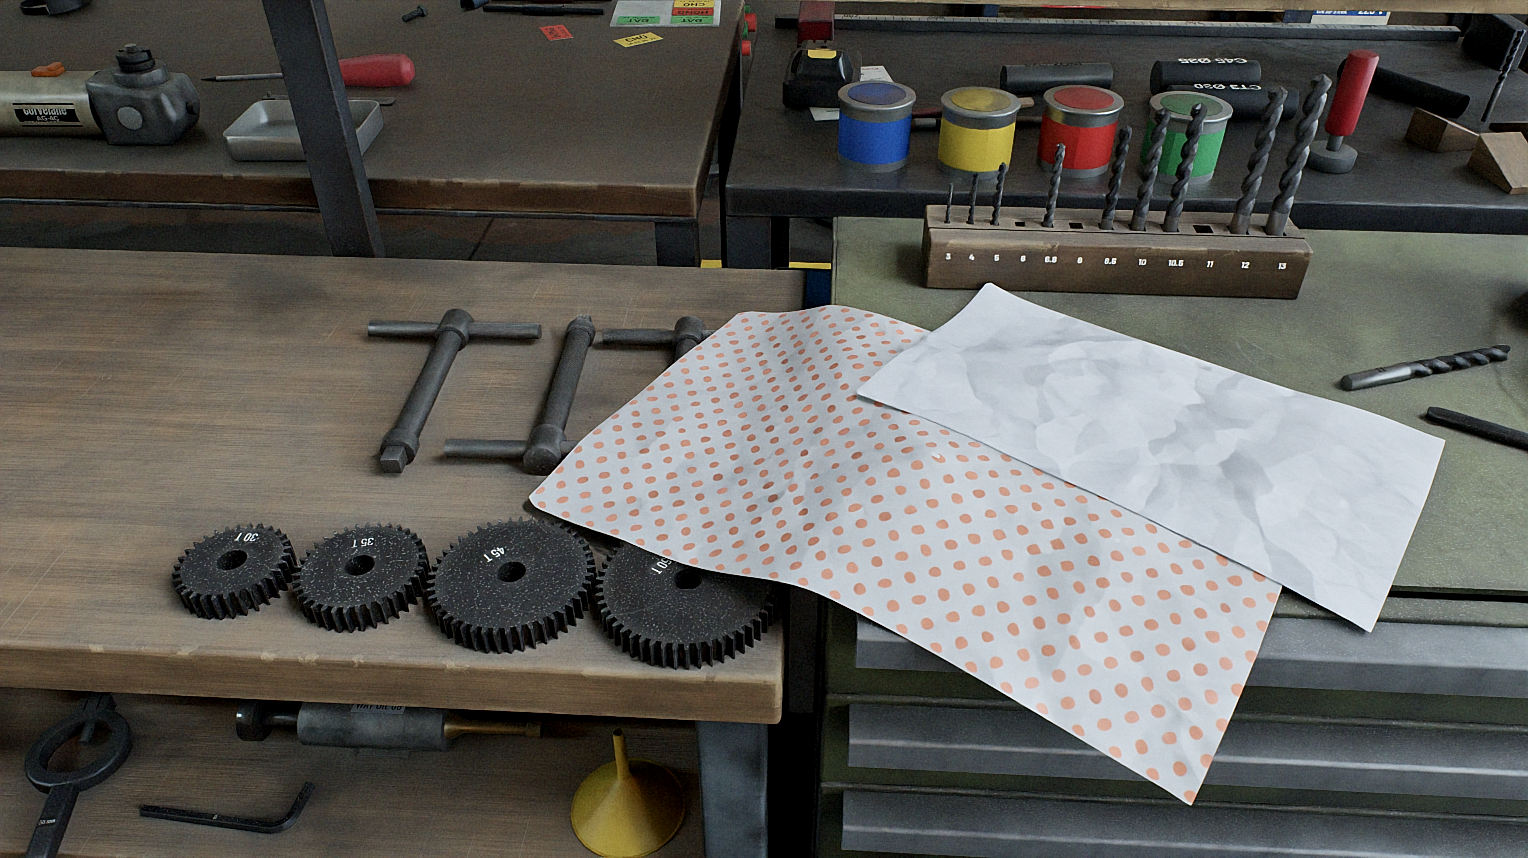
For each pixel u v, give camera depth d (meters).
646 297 0.887
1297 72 1.167
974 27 1.269
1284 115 1.049
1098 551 0.570
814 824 0.725
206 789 0.807
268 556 0.625
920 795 0.666
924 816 0.655
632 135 1.027
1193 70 1.086
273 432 0.743
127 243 2.644
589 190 0.947
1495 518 0.602
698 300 0.884
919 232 0.872
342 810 0.793
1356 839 0.643
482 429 0.747
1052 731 0.602
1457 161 0.983
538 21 1.302
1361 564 0.569
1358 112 0.938
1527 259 0.838
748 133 1.032
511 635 0.586
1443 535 0.591
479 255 2.599
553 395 0.746
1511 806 0.641
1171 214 0.781
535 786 0.810
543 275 0.916
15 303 0.878
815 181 0.947
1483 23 1.199
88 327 0.850
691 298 0.886
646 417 0.724
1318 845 0.640
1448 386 0.703
